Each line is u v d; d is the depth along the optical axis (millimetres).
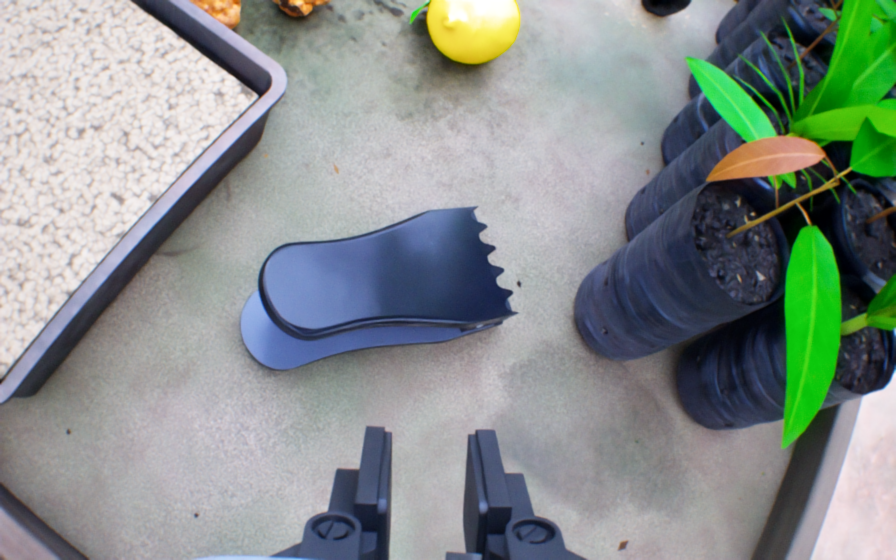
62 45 342
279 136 417
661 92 519
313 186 413
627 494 403
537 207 449
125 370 347
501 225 438
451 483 378
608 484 402
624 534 392
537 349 419
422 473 375
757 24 436
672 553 395
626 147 488
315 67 441
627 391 428
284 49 440
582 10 531
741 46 455
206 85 362
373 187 424
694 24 563
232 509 338
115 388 342
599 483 401
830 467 409
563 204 456
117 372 346
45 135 324
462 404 394
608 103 497
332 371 377
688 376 418
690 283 312
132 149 338
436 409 389
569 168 466
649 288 344
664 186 412
